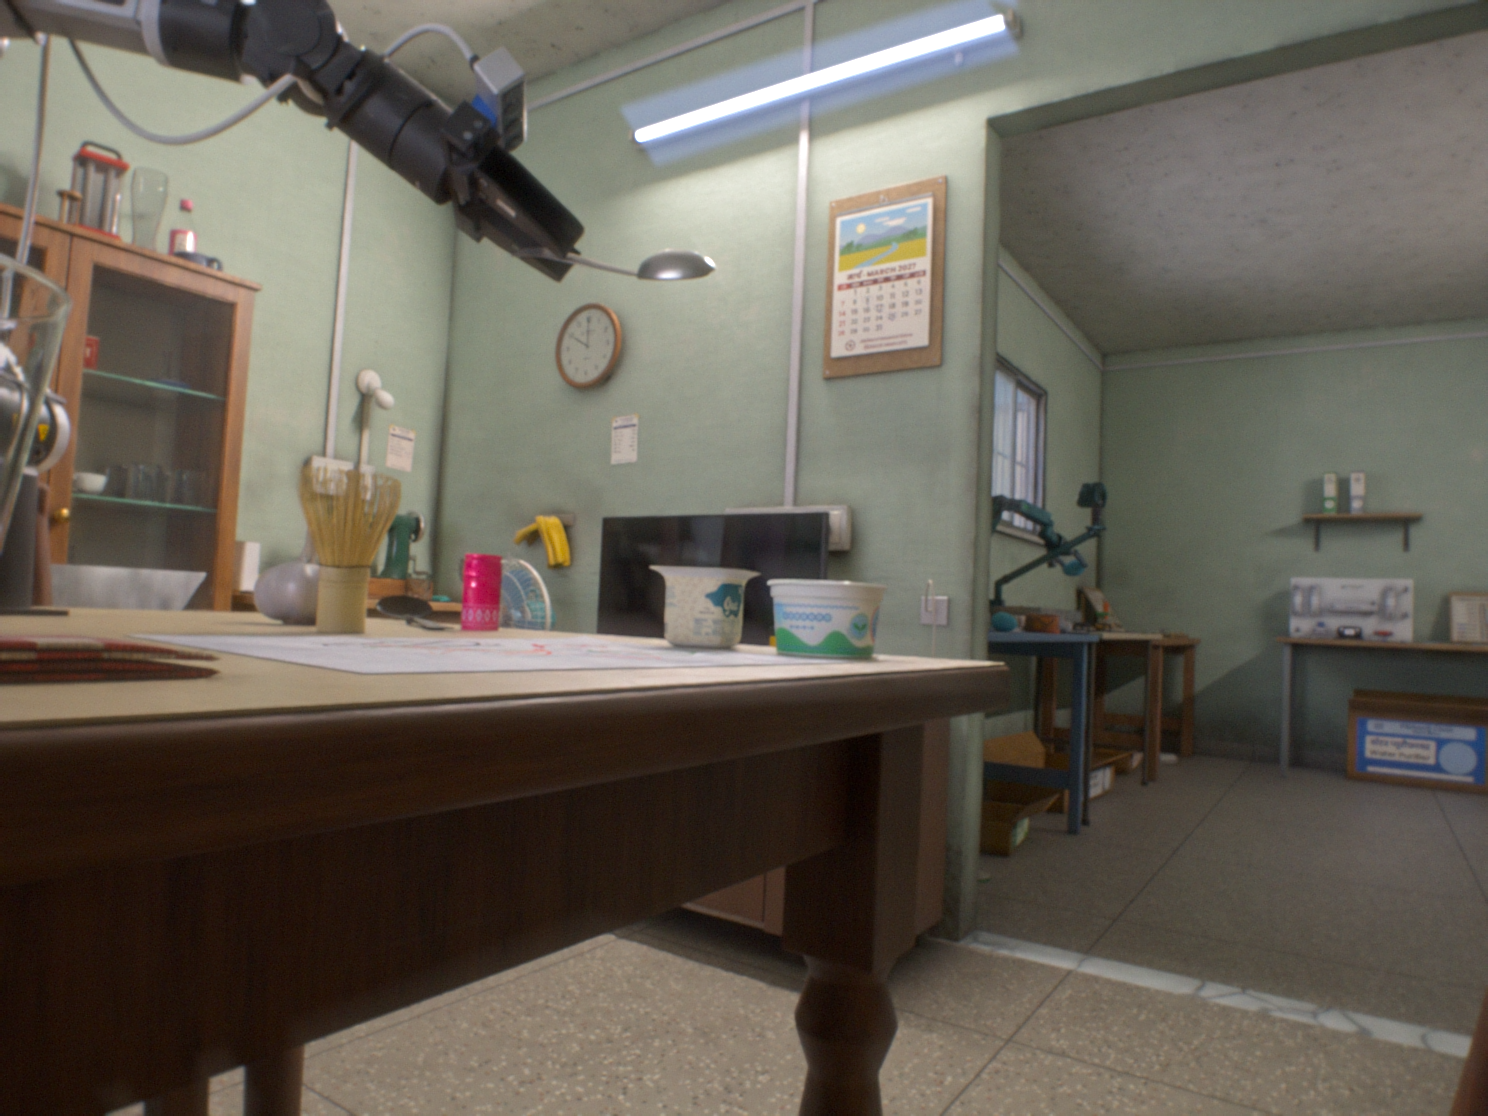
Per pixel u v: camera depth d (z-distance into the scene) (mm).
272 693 214
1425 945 2293
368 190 3174
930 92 2413
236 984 238
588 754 262
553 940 334
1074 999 1906
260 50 580
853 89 2545
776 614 578
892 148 2467
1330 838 3522
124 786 162
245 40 589
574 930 343
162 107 2606
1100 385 6298
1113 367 6257
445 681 269
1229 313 5361
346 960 265
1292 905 2621
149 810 166
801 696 360
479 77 600
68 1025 205
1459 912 2584
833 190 2561
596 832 352
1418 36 1875
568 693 261
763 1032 1701
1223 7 2019
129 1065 216
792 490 2559
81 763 156
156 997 221
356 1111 1357
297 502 2982
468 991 1815
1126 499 6171
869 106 2514
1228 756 5719
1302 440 5606
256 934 243
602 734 267
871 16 2527
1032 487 5205
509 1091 1444
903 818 538
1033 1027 1765
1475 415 5116
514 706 240
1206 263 4651
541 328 3181
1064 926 2379
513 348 3254
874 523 2427
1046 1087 1530
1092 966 2100
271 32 580
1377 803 4313
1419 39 1884
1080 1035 1735
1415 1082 1565
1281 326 5529
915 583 2352
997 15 2320
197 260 2442
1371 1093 1525
